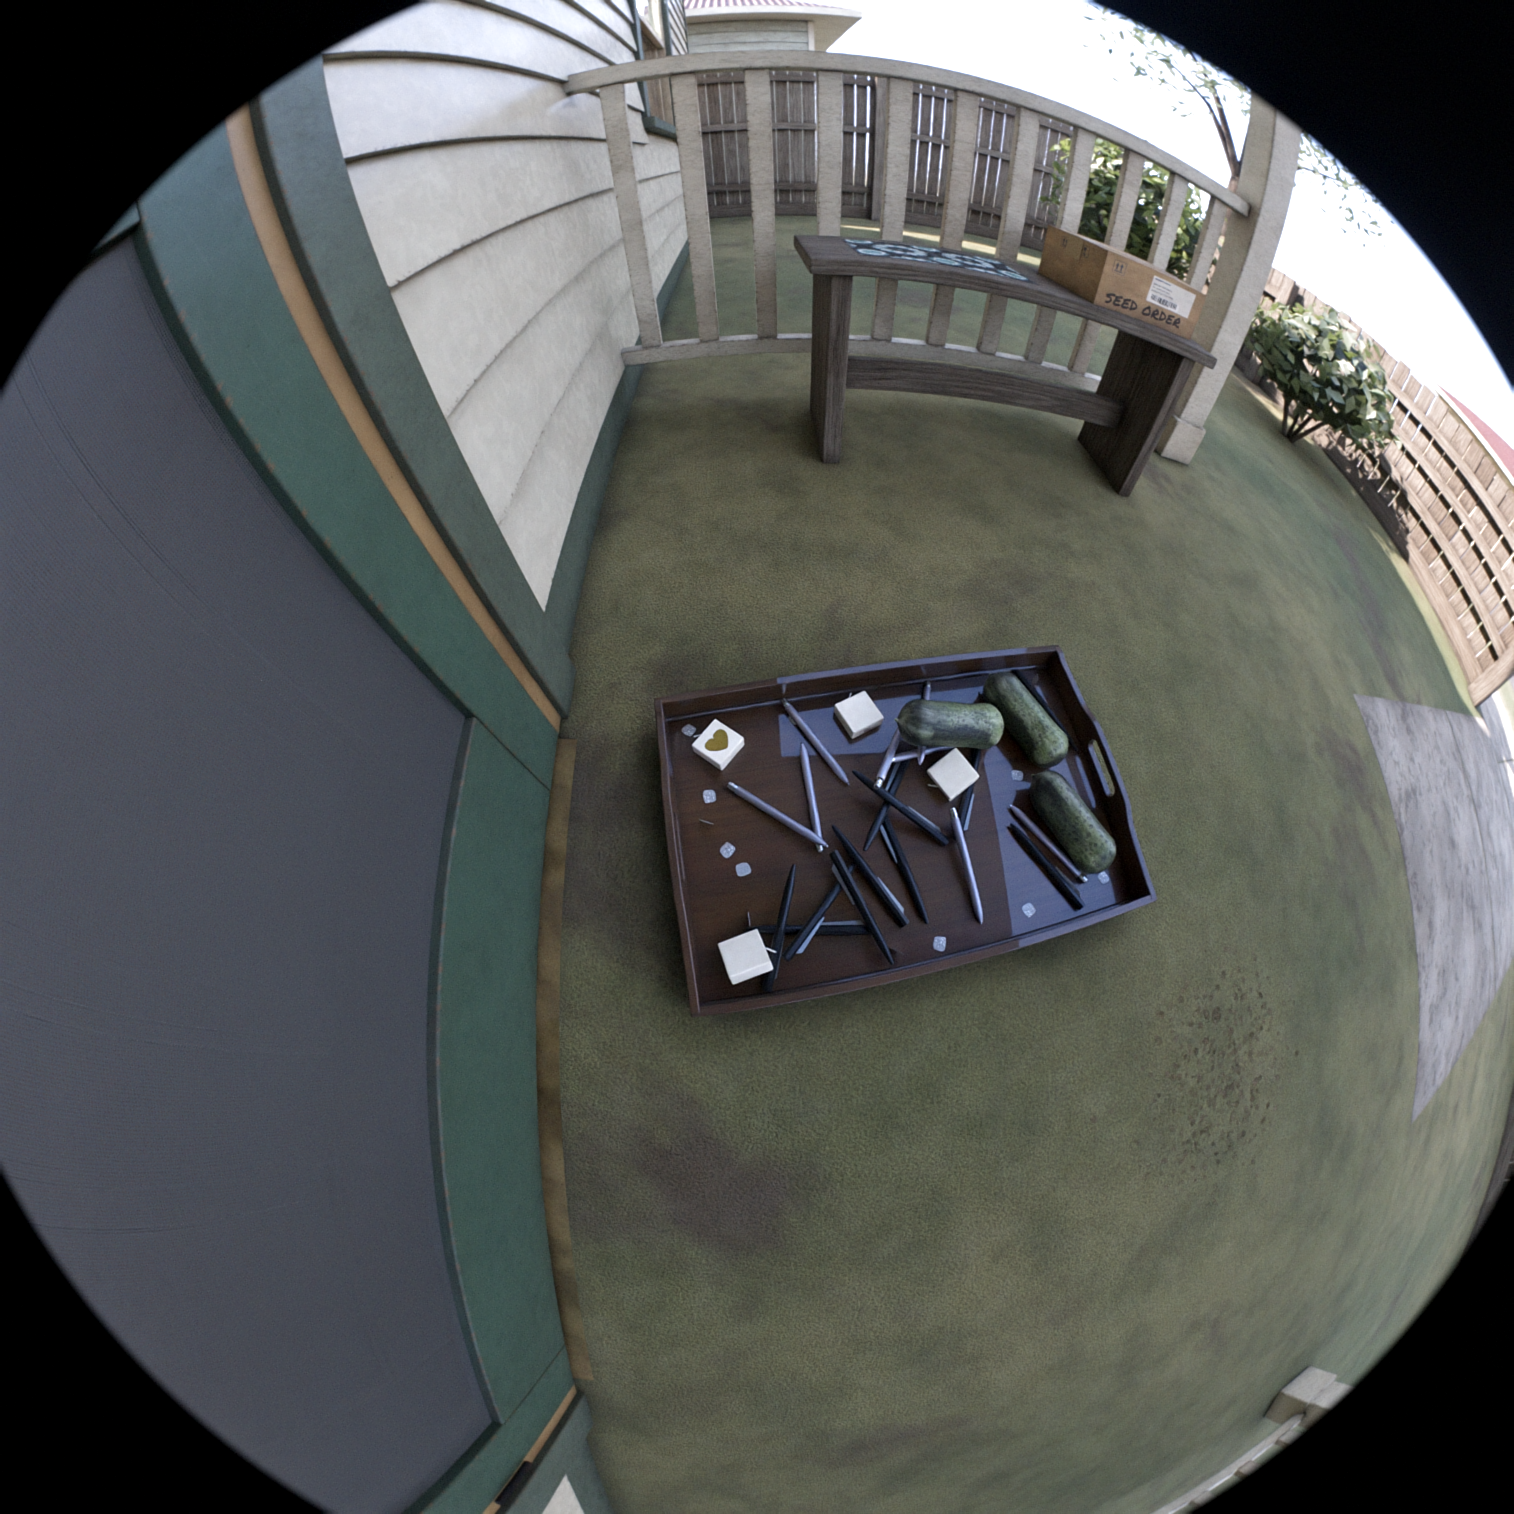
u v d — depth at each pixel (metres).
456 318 0.322
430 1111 0.320
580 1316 0.388
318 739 0.264
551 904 0.599
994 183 2.046
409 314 0.258
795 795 0.617
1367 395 0.587
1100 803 0.596
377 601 0.303
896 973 0.498
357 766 0.305
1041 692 0.661
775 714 0.659
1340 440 1.167
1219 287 0.482
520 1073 0.471
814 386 0.881
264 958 0.199
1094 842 0.525
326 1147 0.201
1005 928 0.545
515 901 0.523
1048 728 0.582
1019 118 0.283
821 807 0.610
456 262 0.288
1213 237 0.355
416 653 0.362
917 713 0.565
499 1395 0.202
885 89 1.254
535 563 0.600
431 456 0.332
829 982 0.530
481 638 0.466
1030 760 0.623
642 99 0.568
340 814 0.285
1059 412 0.822
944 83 0.243
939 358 0.906
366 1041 0.274
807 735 0.637
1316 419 0.941
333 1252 0.160
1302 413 1.032
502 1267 0.320
